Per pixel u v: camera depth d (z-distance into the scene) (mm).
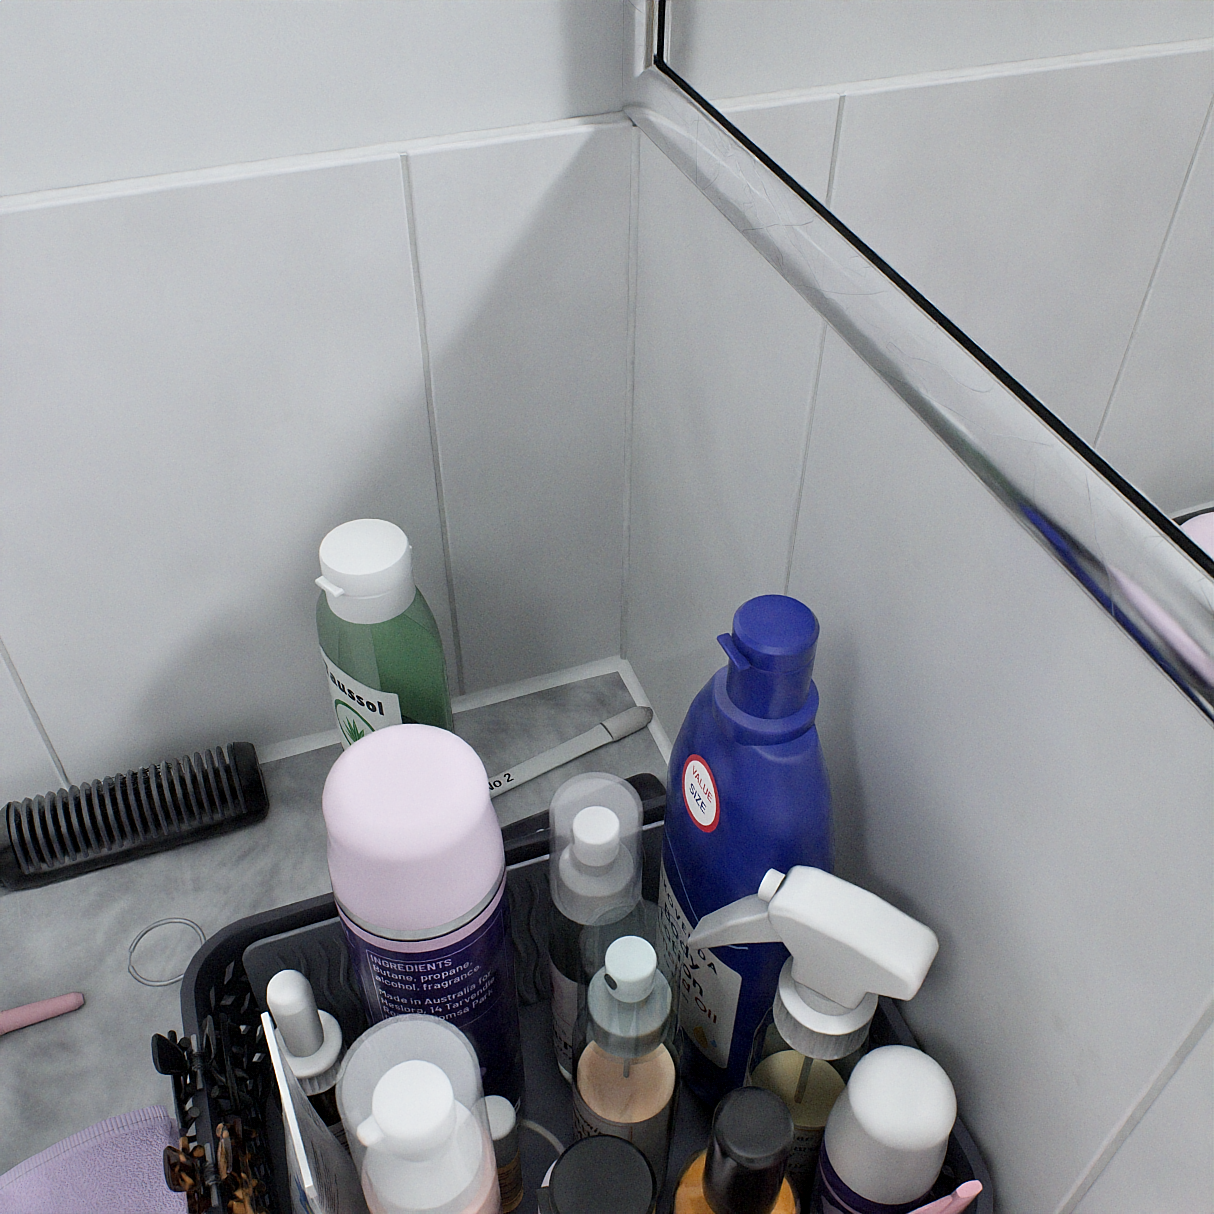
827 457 377
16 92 389
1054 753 297
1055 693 291
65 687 544
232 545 525
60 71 389
